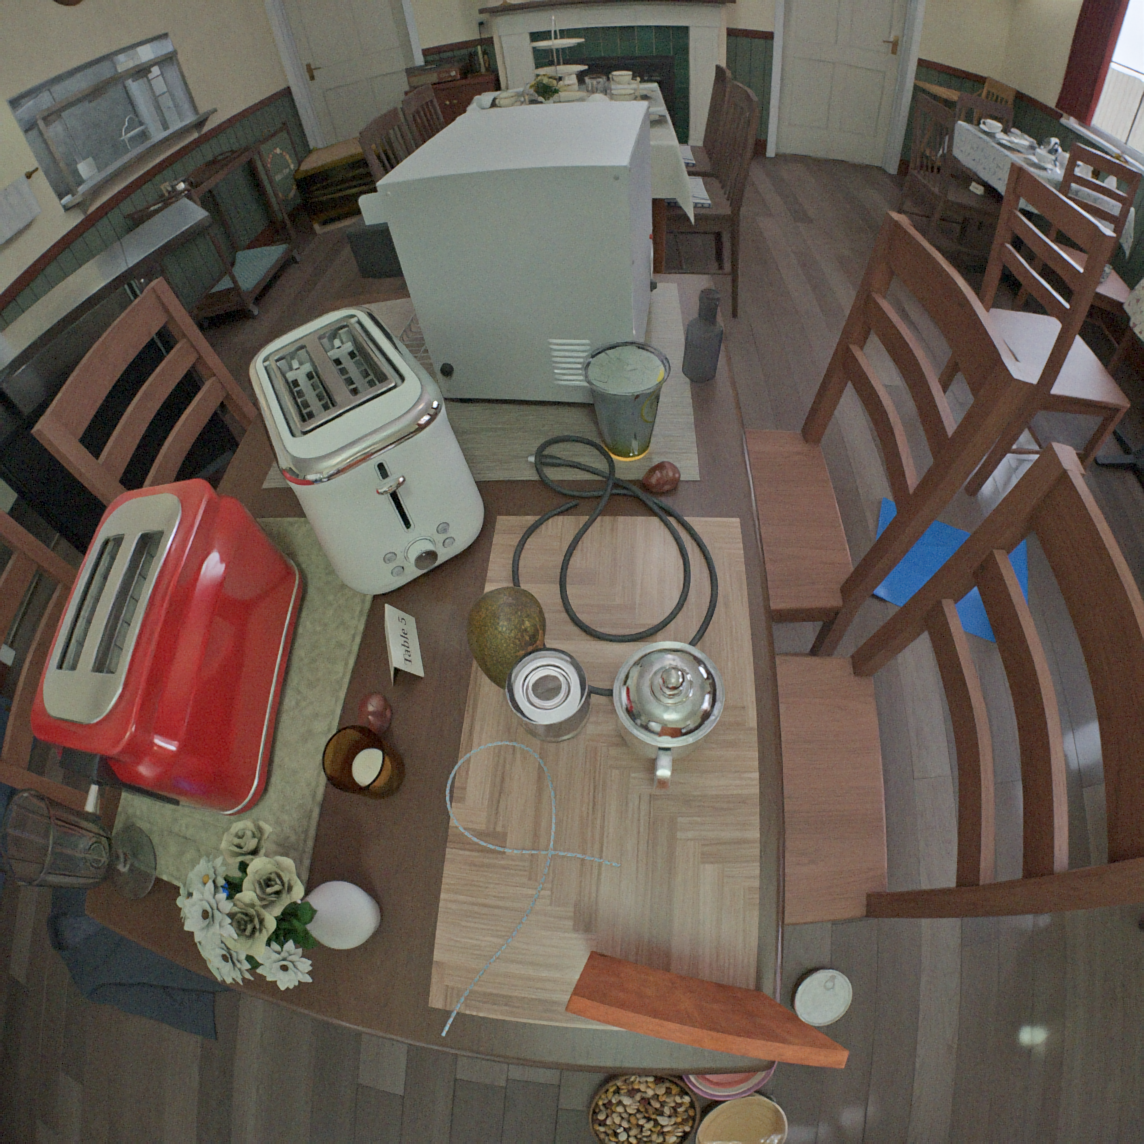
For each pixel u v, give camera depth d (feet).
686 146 6.740
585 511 2.105
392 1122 2.544
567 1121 2.538
